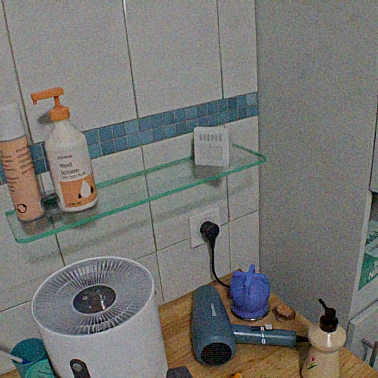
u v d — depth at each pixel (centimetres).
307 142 80.2
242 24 81.1
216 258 99.5
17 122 57.0
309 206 85.2
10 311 73.9
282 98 82.7
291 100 80.6
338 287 84.0
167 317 90.3
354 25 62.4
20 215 62.3
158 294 93.1
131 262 62.5
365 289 92.1
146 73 73.5
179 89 78.4
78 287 59.4
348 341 85.8
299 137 81.8
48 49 62.8
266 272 107.1
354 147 70.2
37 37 61.2
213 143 76.3
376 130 65.3
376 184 68.5
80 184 62.6
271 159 91.8
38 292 57.0
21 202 61.1
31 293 75.2
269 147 91.2
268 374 73.1
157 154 80.5
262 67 85.1
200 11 75.1
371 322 87.1
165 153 81.5
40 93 57.0
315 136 77.8
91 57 67.0
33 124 65.5
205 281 100.1
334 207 78.8
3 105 56.1
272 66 82.3
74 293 58.2
